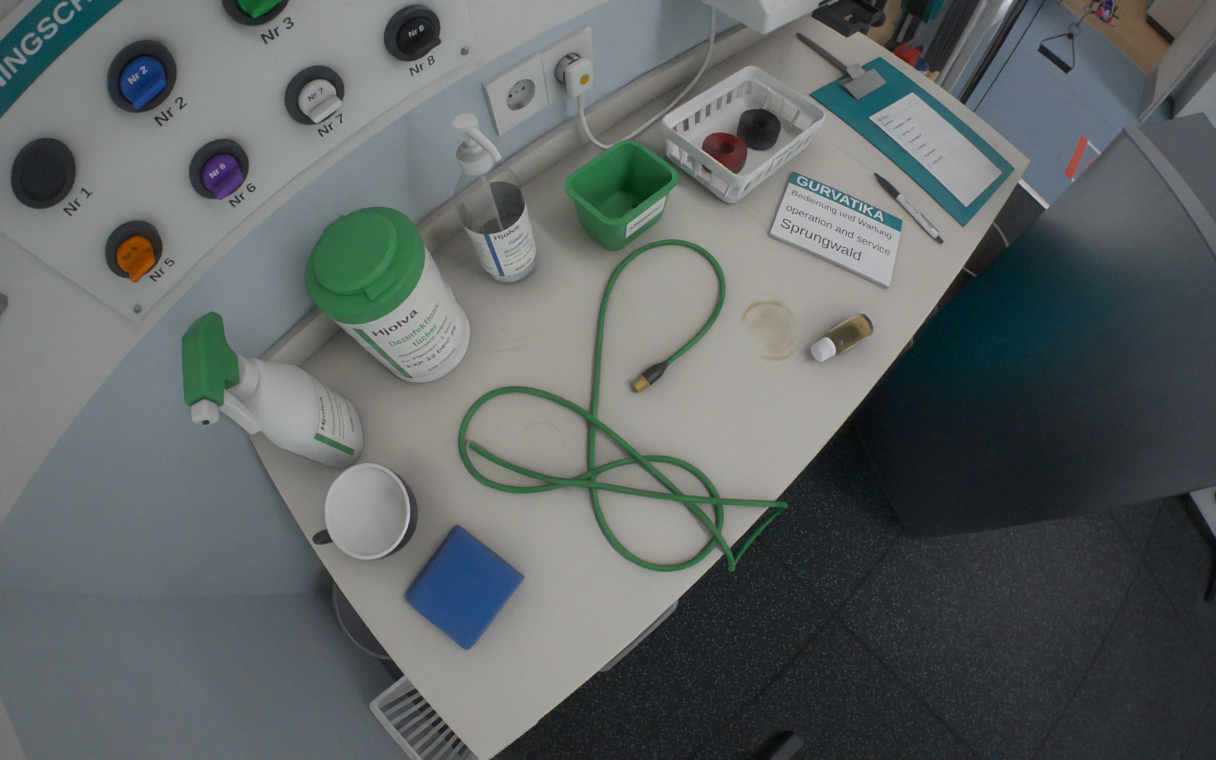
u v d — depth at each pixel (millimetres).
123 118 239
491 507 530
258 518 765
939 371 976
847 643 1247
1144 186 412
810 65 763
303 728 735
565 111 638
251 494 706
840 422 554
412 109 467
